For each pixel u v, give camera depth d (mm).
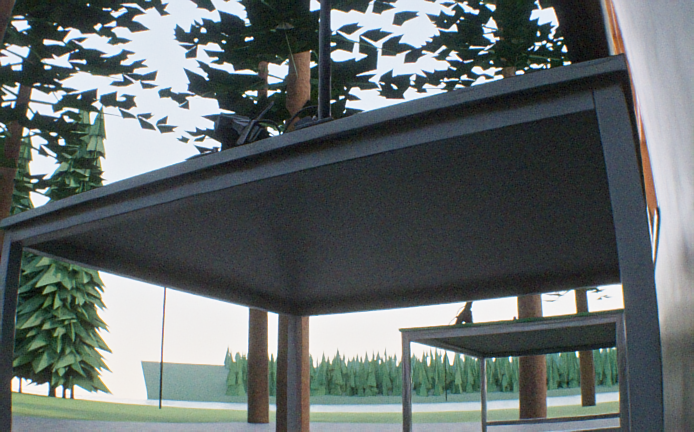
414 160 875
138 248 1368
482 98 694
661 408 517
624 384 2543
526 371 9742
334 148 797
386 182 962
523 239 1294
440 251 1392
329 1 910
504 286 1780
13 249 1190
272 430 8182
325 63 873
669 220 1468
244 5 7534
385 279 1697
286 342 6608
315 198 1036
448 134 716
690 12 566
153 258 1462
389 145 755
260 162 858
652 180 2693
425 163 886
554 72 653
